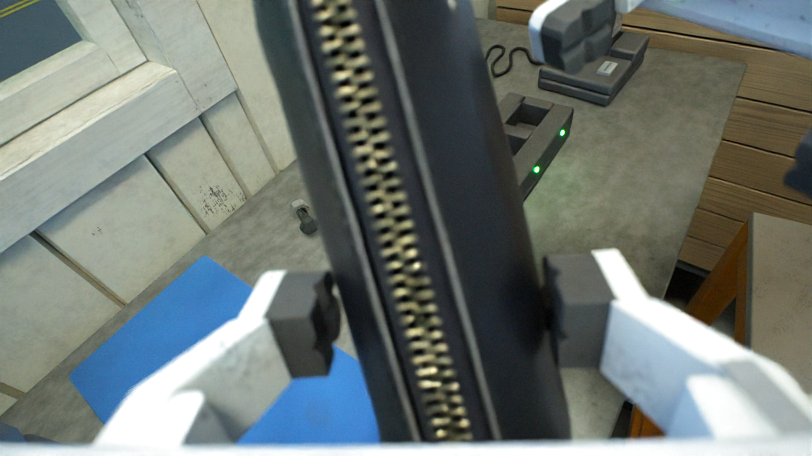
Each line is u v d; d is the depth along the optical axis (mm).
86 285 494
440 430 75
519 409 80
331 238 82
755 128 769
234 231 581
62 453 51
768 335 490
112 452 51
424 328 72
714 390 55
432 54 72
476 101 79
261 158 638
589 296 75
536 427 82
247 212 602
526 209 535
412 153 70
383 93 67
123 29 470
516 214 87
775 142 764
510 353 79
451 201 73
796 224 583
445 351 72
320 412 401
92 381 455
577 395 382
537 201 541
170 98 487
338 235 79
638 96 653
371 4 67
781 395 53
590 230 500
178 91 492
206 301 505
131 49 484
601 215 512
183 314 497
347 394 409
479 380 74
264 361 82
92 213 471
